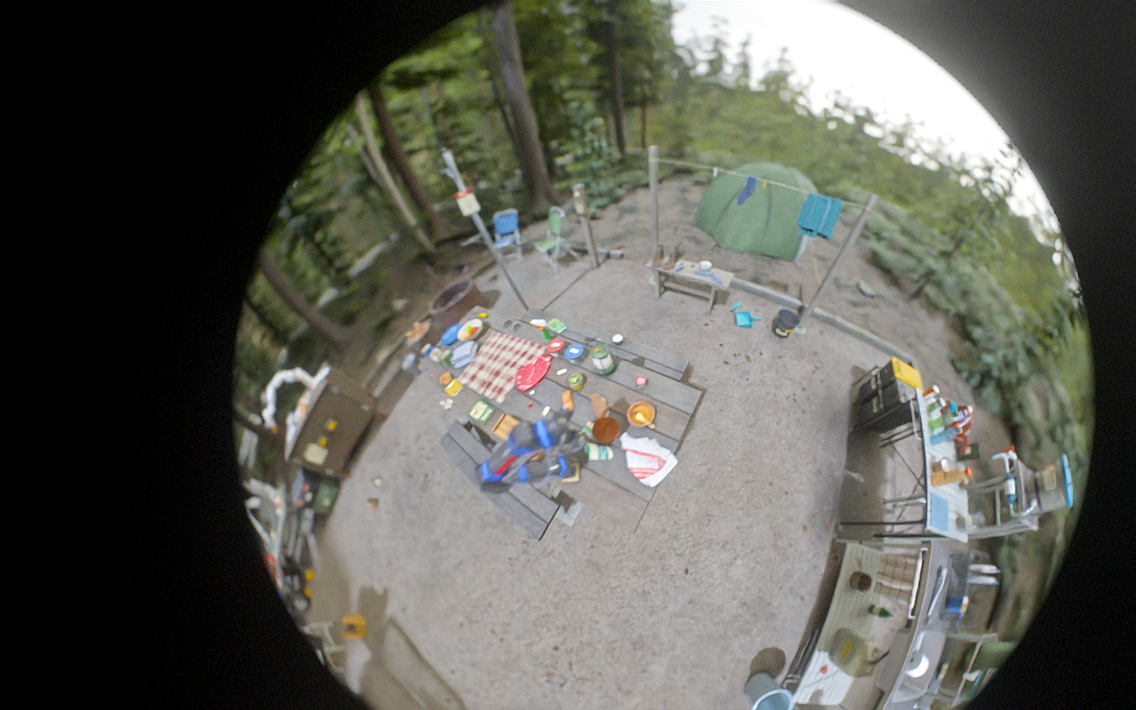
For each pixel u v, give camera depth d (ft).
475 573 3.893
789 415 6.102
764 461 5.461
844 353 7.373
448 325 7.680
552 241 9.546
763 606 3.745
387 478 4.801
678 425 3.387
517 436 1.650
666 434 3.319
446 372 3.981
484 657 2.796
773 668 2.940
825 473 5.217
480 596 3.619
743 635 3.440
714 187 10.254
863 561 3.562
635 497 2.867
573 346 3.920
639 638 3.475
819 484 5.082
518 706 2.211
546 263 10.751
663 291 8.957
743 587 4.001
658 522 4.788
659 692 2.790
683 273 7.177
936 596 1.435
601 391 3.690
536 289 9.425
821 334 7.843
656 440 3.271
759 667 2.995
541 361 3.951
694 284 9.240
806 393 6.472
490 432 3.300
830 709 1.993
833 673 2.327
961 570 1.532
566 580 4.066
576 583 4.036
